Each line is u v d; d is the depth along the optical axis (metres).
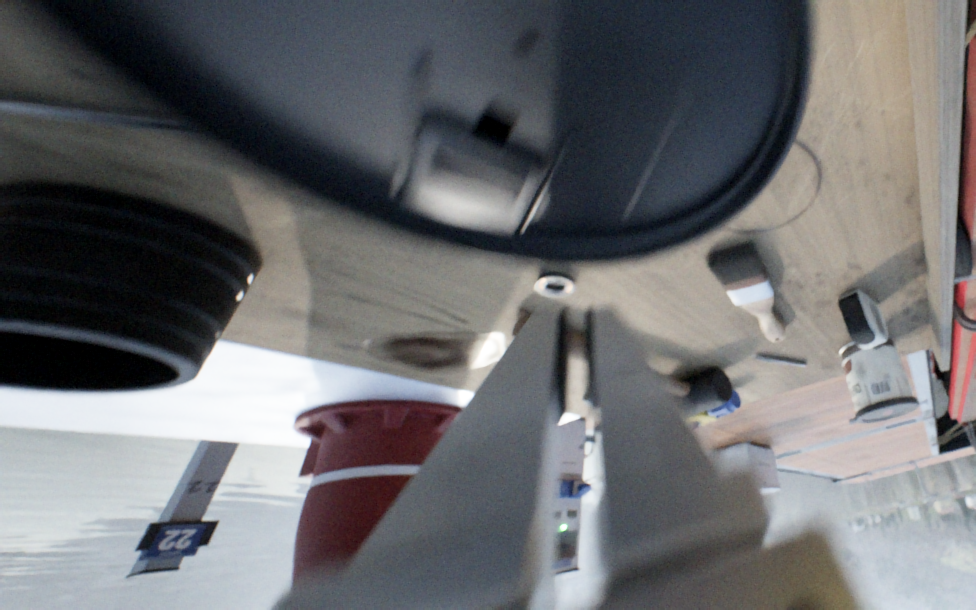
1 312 0.194
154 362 0.267
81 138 0.211
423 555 0.052
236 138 0.059
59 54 0.182
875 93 0.280
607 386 0.088
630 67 0.063
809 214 0.375
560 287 0.393
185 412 0.481
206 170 0.237
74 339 0.255
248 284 0.288
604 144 0.074
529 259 0.089
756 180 0.084
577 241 0.093
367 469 0.533
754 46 0.064
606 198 0.084
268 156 0.062
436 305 0.383
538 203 0.080
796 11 0.060
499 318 0.421
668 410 0.084
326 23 0.051
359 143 0.065
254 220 0.271
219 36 0.050
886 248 0.450
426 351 0.447
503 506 0.062
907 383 0.636
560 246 0.093
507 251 0.087
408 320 0.394
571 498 2.521
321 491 0.512
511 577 0.052
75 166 0.222
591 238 0.093
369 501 0.519
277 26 0.051
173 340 0.238
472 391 0.555
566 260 0.092
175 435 0.523
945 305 0.494
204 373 0.423
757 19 0.061
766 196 0.344
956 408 6.364
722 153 0.080
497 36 0.056
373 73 0.057
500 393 0.082
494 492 0.063
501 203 0.078
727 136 0.077
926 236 0.421
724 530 0.062
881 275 0.499
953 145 0.269
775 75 0.069
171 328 0.238
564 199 0.082
